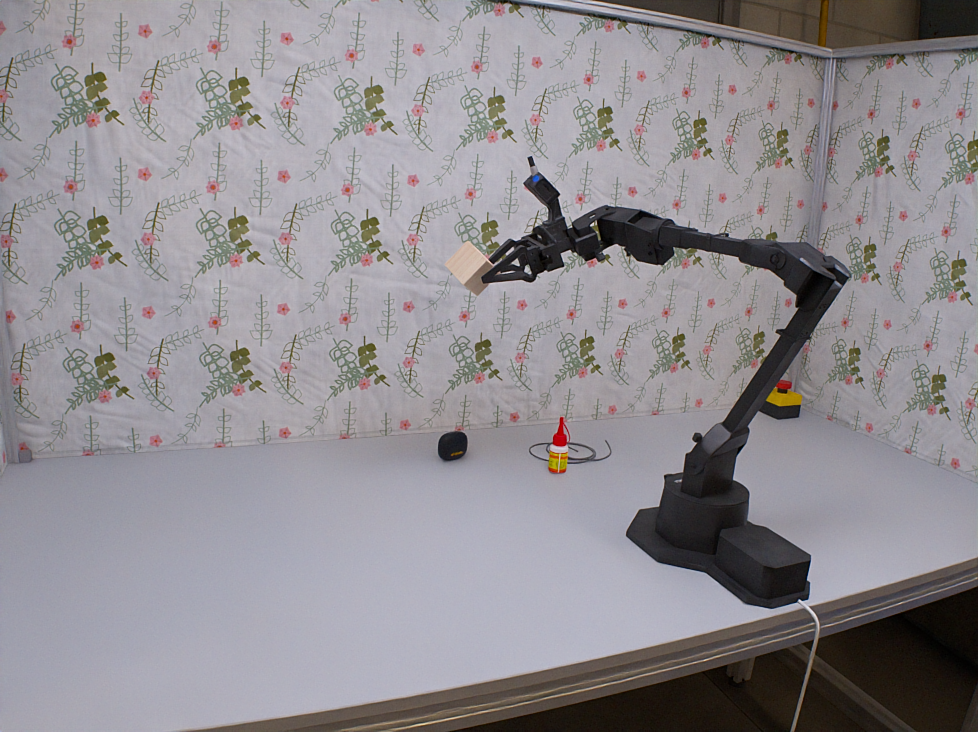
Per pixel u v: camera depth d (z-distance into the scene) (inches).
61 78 44.61
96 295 48.69
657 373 66.36
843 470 55.74
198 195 49.54
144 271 49.46
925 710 73.33
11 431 47.95
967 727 51.45
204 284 51.11
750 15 78.01
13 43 43.00
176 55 46.80
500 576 39.01
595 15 56.24
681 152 61.83
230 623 33.31
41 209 46.12
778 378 39.59
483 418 61.31
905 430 60.24
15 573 35.39
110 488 46.09
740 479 53.34
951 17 80.48
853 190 64.18
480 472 52.55
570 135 57.97
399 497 47.84
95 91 45.57
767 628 36.74
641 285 63.56
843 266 37.14
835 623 38.83
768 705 75.16
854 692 63.88
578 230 44.37
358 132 52.29
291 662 30.94
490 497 48.59
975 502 50.16
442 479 51.02
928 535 44.96
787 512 48.05
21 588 34.17
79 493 45.00
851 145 63.95
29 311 47.34
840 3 81.36
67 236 47.13
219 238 50.72
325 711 28.25
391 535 42.79
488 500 48.13
